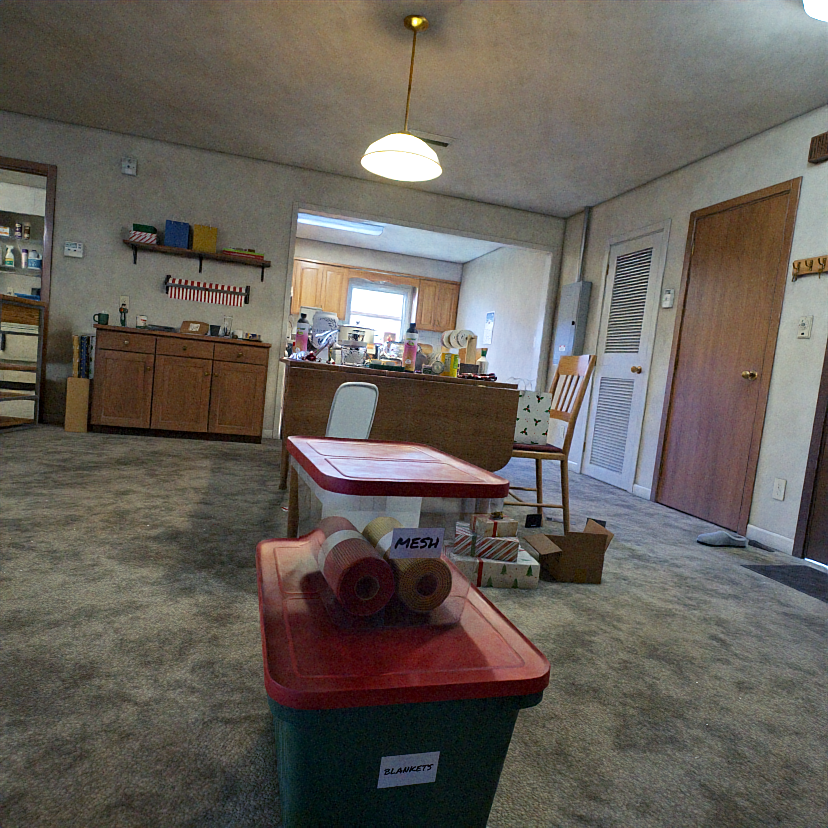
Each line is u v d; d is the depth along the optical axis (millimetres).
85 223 4697
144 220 4803
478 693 770
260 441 4873
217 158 4894
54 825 904
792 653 1835
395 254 8432
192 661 1416
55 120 4568
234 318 5063
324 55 3155
